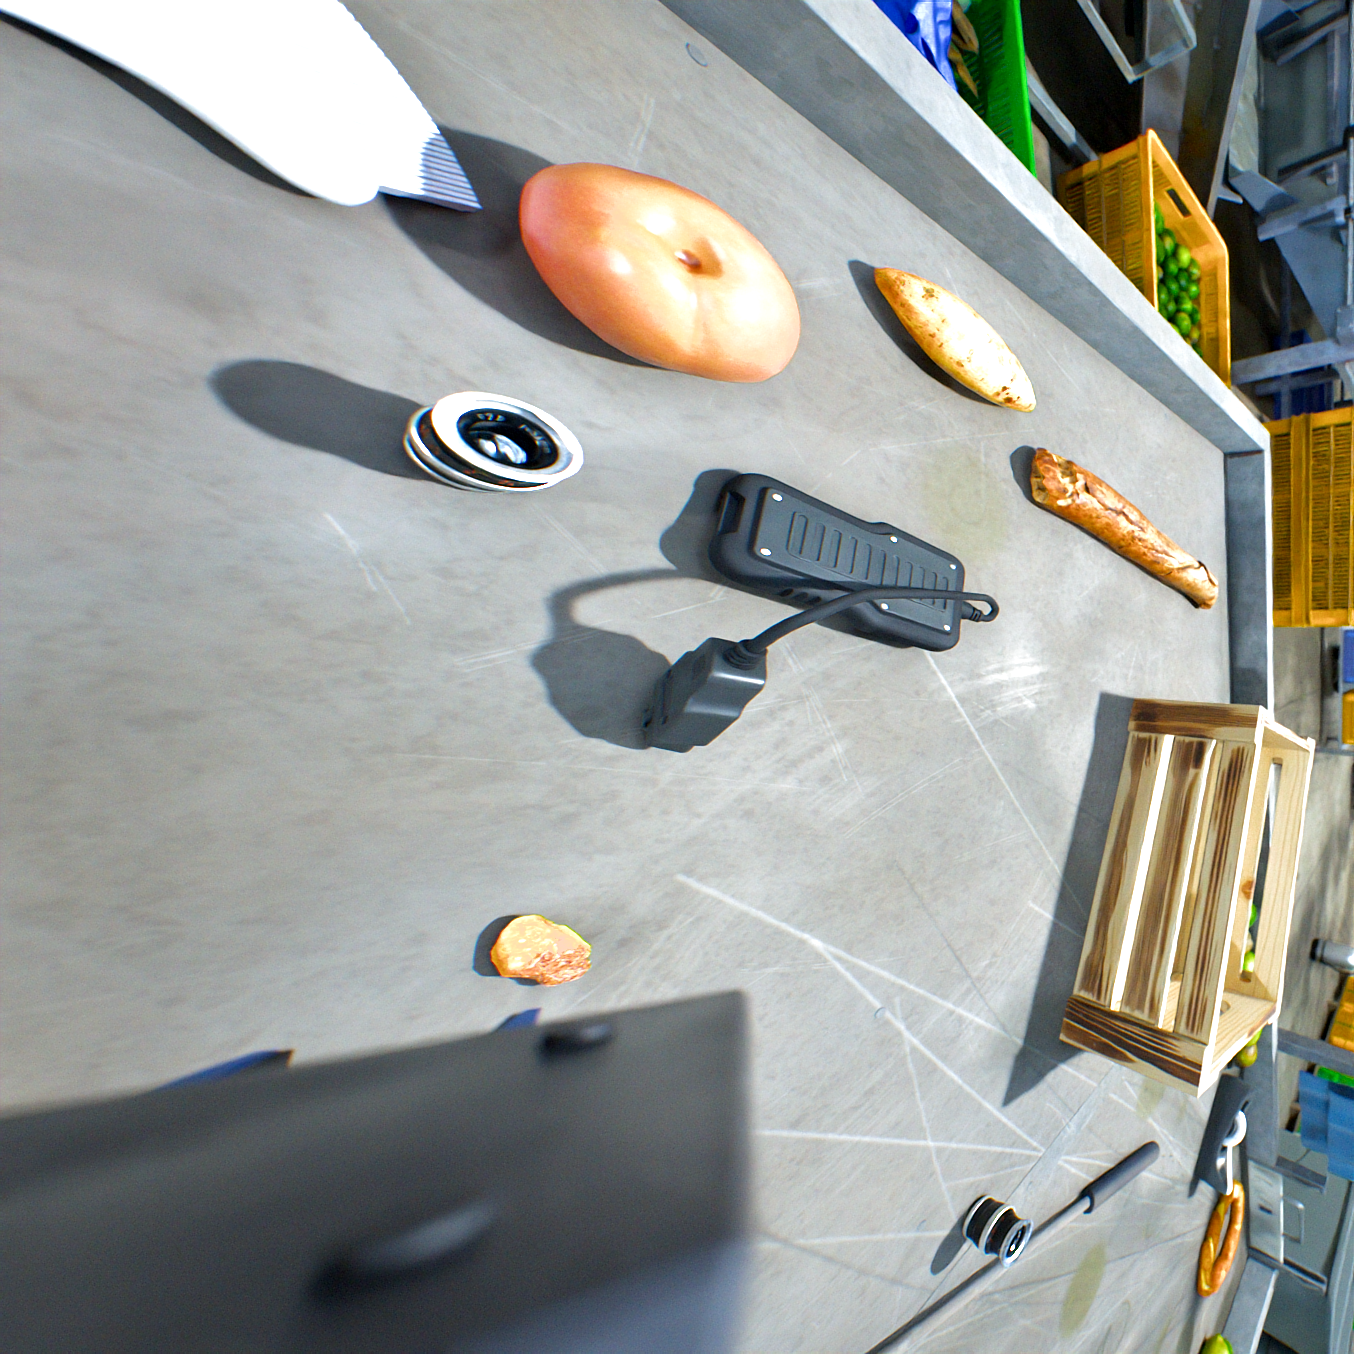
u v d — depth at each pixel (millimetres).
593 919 233
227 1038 165
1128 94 1497
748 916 285
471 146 194
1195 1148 836
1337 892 4932
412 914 193
